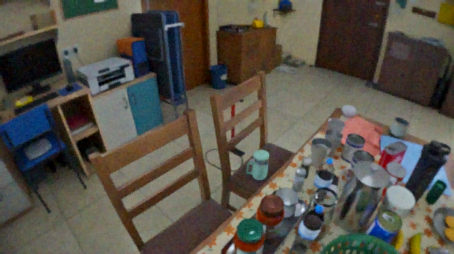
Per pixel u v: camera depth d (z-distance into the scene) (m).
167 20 1.961
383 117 2.670
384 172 0.547
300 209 0.696
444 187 0.623
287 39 4.417
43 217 1.464
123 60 1.949
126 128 2.110
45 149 1.442
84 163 1.904
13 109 1.358
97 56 2.064
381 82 3.270
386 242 0.483
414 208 0.657
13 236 1.282
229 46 3.117
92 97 1.748
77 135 1.687
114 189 0.756
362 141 0.830
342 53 3.811
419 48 2.647
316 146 0.861
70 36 1.780
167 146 2.225
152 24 1.926
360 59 3.638
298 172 0.720
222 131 1.108
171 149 2.186
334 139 0.839
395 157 0.723
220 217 1.032
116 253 1.294
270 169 1.299
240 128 2.472
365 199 0.541
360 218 0.571
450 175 0.768
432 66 2.622
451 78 2.560
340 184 0.778
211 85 3.376
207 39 3.089
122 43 1.950
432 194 0.643
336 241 0.510
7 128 1.112
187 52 3.015
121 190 0.787
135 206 0.854
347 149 0.848
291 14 4.102
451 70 2.653
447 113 2.710
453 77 2.456
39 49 1.456
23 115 1.178
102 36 2.019
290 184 0.789
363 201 0.545
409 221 0.618
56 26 1.485
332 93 3.237
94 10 1.836
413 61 2.788
